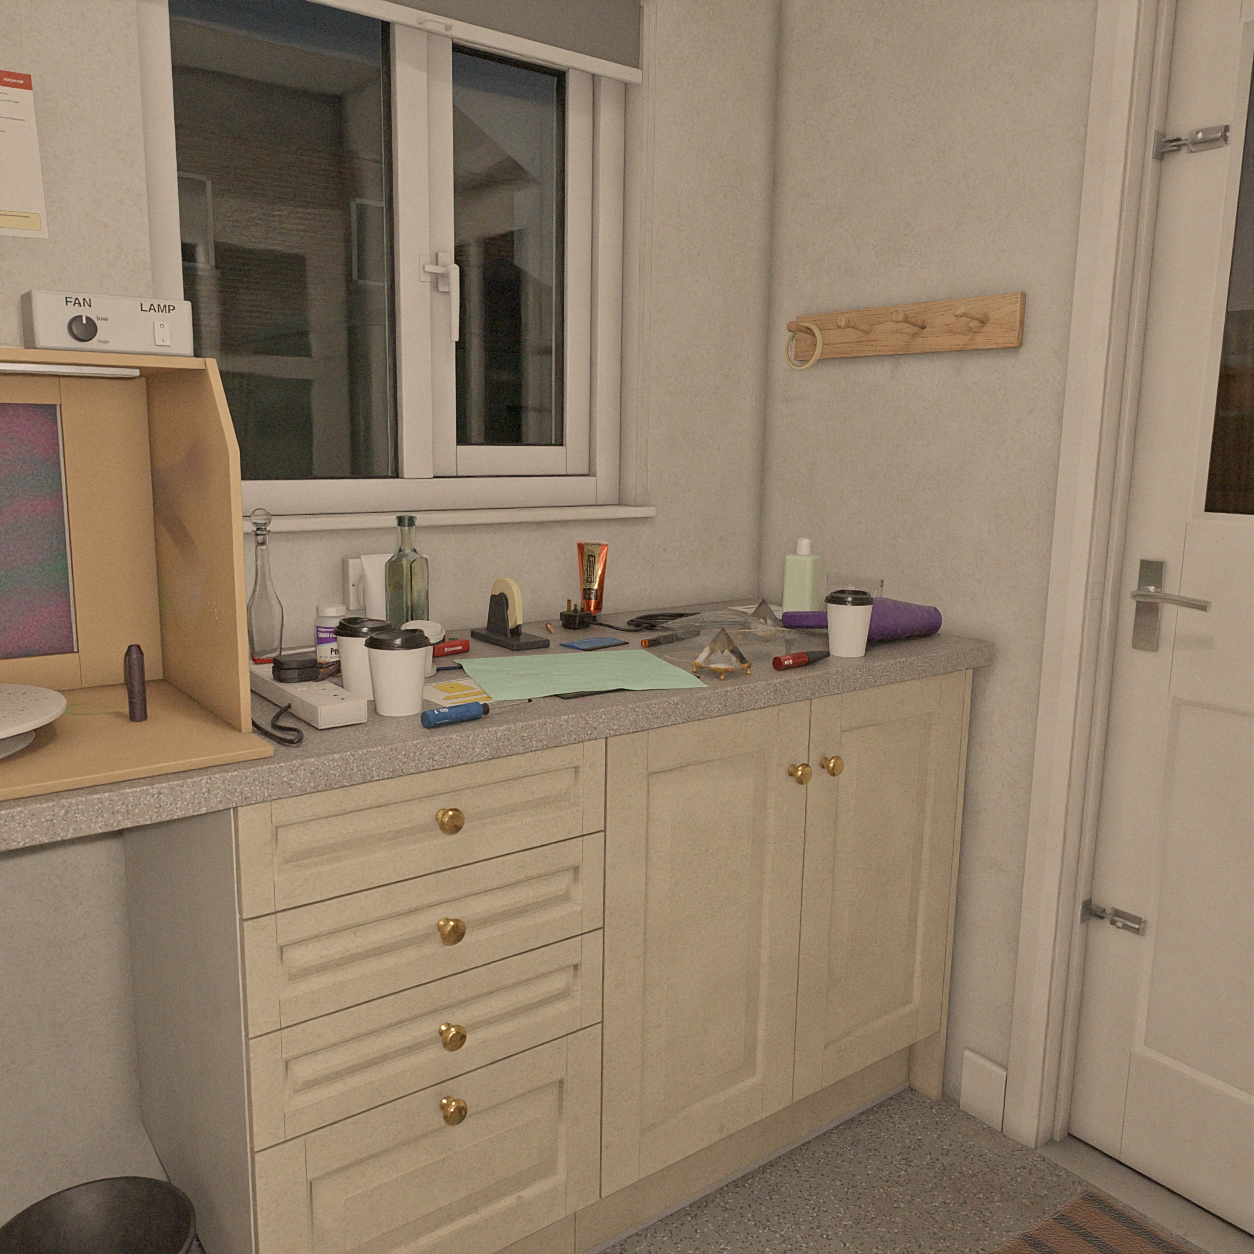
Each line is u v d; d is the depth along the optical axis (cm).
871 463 212.8
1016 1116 198.1
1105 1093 193.2
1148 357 175.2
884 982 194.2
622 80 198.8
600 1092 156.6
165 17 159.0
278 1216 128.4
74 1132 169.8
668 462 221.1
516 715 137.5
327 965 127.9
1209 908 176.4
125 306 116.7
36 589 139.9
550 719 136.6
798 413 227.1
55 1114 167.7
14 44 144.2
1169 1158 184.8
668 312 215.5
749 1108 176.9
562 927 147.8
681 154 211.7
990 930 200.5
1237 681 168.7
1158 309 173.2
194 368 120.9
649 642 182.6
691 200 214.8
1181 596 168.5
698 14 209.3
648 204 208.8
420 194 186.4
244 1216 130.8
